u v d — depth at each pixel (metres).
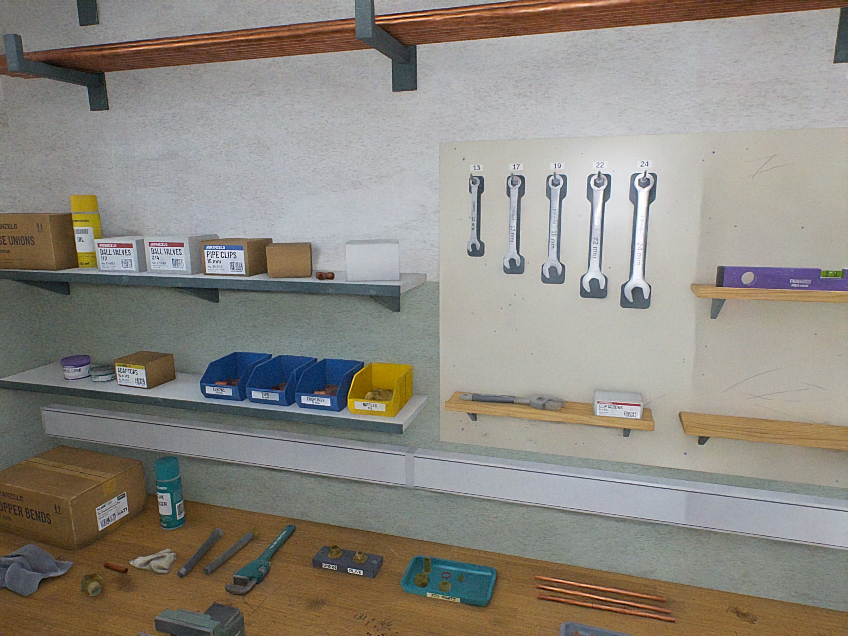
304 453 1.606
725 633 1.245
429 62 1.330
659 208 1.225
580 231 1.281
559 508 1.423
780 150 1.140
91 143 1.648
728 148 1.165
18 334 1.785
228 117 1.506
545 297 1.333
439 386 1.489
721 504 1.304
